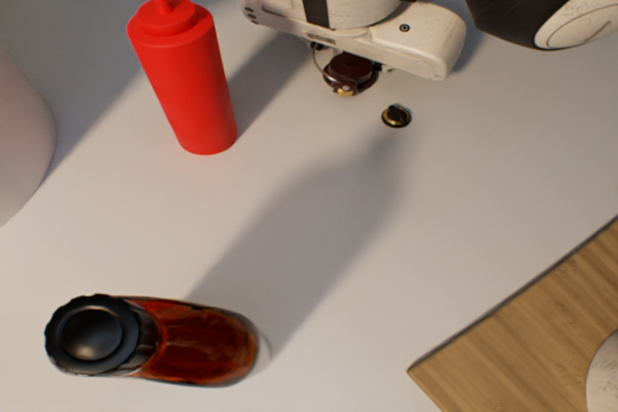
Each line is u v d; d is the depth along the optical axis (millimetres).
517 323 329
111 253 359
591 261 353
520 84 457
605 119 440
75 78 445
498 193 394
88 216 374
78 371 125
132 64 455
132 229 370
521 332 326
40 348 322
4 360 316
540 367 314
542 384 308
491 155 413
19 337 325
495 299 350
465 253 367
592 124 436
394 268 360
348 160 406
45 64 455
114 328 131
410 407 311
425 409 311
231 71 452
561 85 459
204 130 360
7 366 314
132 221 373
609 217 387
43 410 301
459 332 337
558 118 437
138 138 411
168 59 270
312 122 424
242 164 401
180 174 395
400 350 330
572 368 313
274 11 370
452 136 422
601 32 192
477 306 347
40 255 356
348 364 325
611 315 332
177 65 277
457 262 364
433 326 339
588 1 166
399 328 338
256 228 373
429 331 337
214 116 347
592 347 320
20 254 356
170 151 406
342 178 397
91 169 395
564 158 415
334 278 355
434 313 344
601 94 457
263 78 448
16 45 469
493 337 324
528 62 473
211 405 309
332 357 327
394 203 387
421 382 308
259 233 371
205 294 346
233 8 499
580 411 298
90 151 404
